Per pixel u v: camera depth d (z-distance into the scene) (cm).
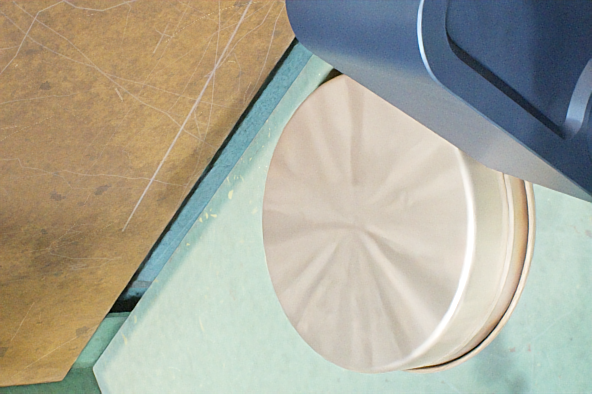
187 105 28.2
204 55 26.8
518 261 23.0
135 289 39.5
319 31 15.7
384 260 24.0
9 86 24.7
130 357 37.3
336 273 25.3
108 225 31.3
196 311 33.9
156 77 26.7
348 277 25.0
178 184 31.1
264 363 31.0
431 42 14.0
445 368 24.9
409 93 16.1
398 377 26.6
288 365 30.1
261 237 31.3
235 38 26.8
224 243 32.8
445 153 22.6
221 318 32.8
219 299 32.9
